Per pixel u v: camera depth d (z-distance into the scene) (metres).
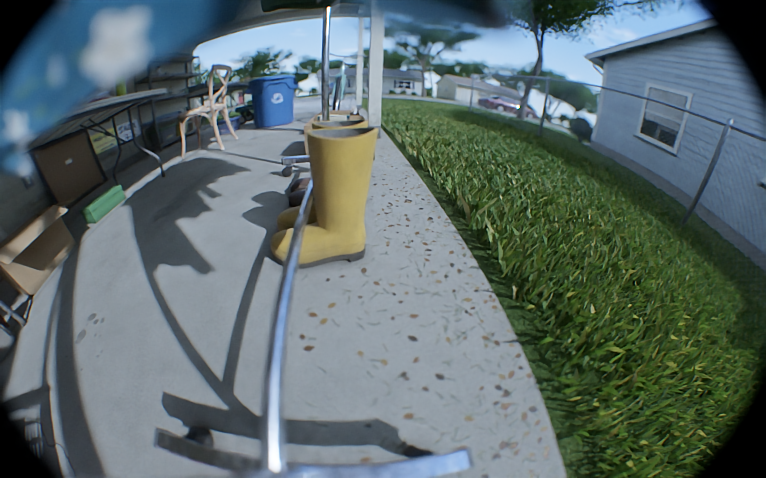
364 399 0.314
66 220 0.783
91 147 1.157
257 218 0.748
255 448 0.210
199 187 1.001
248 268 0.554
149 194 0.990
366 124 0.505
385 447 0.239
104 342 0.271
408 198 0.879
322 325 0.436
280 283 0.309
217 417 0.241
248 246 0.626
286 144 1.615
